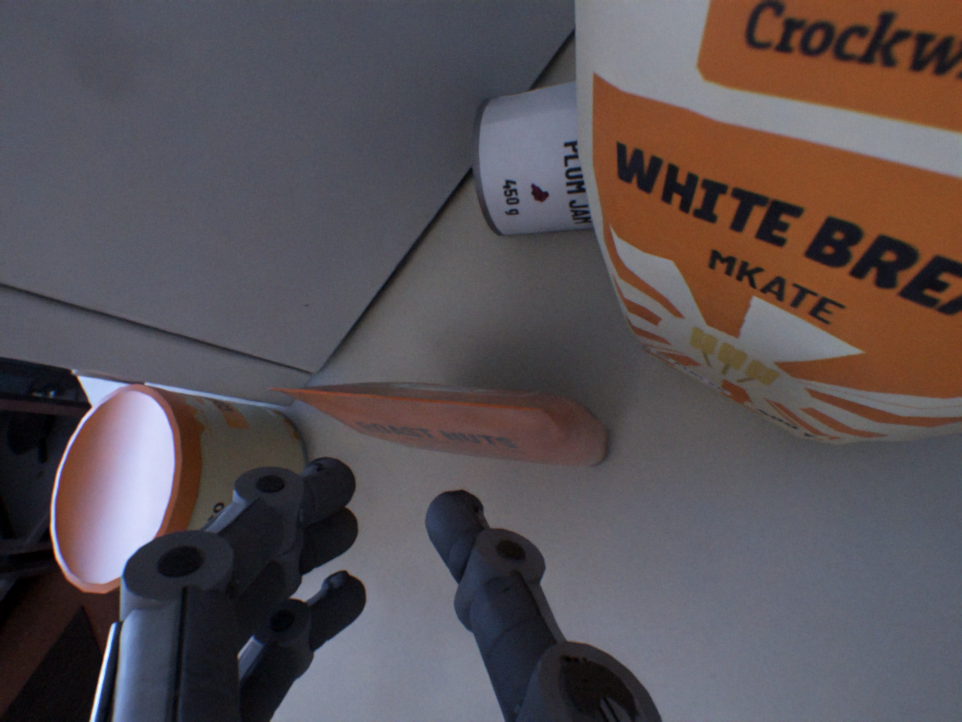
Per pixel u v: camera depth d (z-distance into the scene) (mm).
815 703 188
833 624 192
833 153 70
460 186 324
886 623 185
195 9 161
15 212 159
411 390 159
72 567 250
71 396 1585
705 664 206
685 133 84
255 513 98
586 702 73
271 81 191
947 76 56
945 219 67
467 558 111
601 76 89
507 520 256
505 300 289
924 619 181
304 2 183
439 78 248
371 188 258
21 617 1772
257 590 108
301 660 123
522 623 90
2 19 133
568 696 74
